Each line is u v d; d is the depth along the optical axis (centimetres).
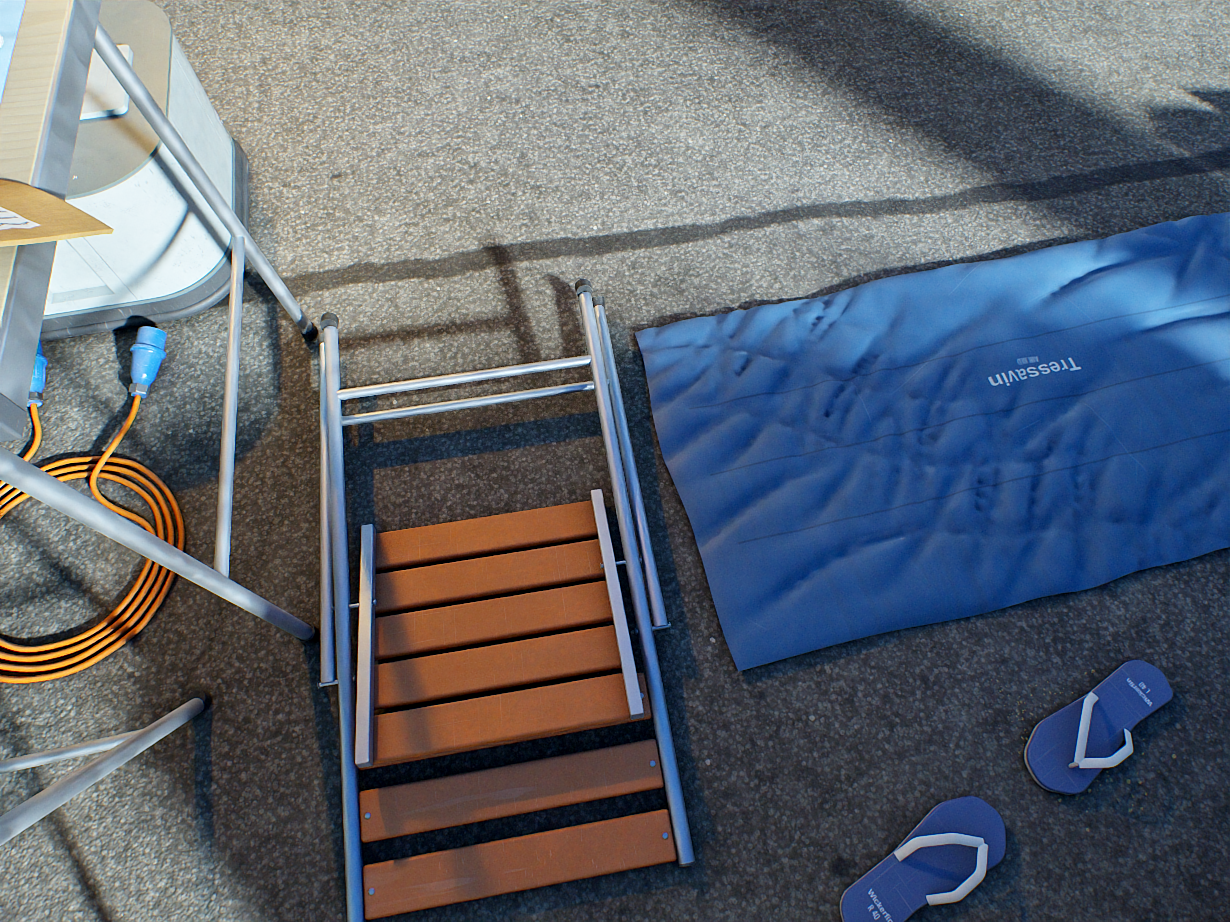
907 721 110.0
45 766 106.9
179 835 103.2
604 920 99.2
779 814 104.7
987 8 179.0
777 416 130.4
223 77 167.7
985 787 106.2
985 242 148.4
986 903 100.2
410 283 143.6
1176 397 130.8
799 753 108.1
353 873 99.0
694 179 155.2
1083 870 101.9
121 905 99.7
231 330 106.8
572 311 140.9
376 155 157.8
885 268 145.6
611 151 158.5
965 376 133.3
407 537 120.1
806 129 161.5
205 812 104.5
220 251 137.4
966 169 156.8
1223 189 154.7
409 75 168.2
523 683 106.7
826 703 111.0
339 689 107.2
